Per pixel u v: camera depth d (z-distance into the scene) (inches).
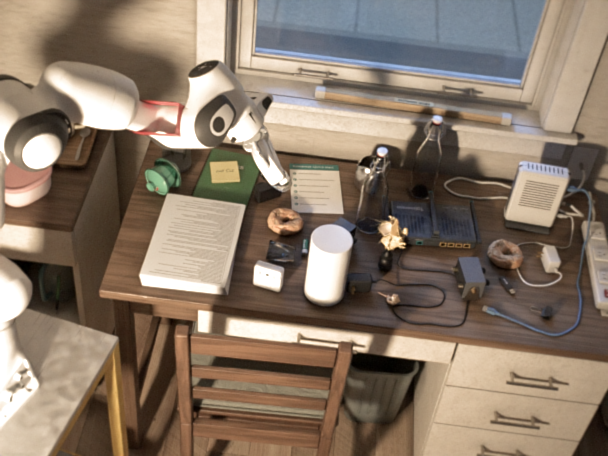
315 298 87.43
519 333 87.69
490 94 100.59
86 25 95.64
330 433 91.30
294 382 84.38
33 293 107.16
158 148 102.88
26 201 91.30
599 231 96.80
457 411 95.31
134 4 93.33
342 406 115.49
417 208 97.20
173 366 117.82
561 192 94.36
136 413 103.57
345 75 100.76
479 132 98.18
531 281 92.73
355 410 111.84
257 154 75.24
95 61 98.68
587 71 92.71
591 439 114.92
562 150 99.97
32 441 73.76
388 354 89.97
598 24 88.96
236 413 93.08
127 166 108.68
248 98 75.76
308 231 95.32
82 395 77.25
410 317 88.04
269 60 100.39
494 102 100.79
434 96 101.03
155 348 119.64
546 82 98.35
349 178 101.81
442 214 96.84
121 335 93.88
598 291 90.94
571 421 94.55
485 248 95.60
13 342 73.69
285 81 101.06
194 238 91.55
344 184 101.03
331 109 98.22
